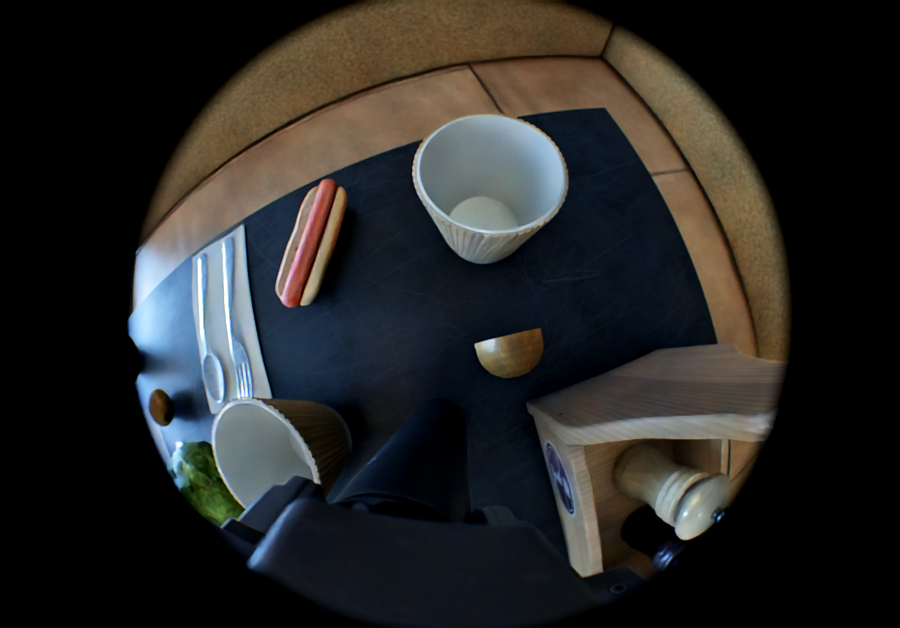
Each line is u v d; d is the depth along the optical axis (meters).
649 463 0.215
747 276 0.554
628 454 0.247
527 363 0.237
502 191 0.286
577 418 0.173
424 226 0.302
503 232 0.185
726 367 0.131
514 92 0.674
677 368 0.183
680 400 0.126
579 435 0.156
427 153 0.201
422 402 0.280
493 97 0.672
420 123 0.661
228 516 0.166
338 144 0.655
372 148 0.651
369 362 0.285
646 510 0.234
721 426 0.086
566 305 0.291
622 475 0.234
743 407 0.079
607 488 0.252
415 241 0.300
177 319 0.293
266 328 0.290
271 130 0.642
